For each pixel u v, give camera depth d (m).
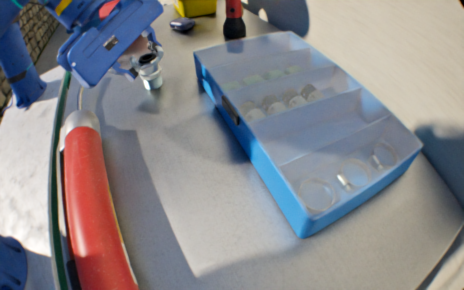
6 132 0.598
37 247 0.356
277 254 0.234
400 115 0.344
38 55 3.189
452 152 0.248
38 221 0.395
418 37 0.247
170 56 0.500
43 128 0.584
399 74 0.315
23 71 0.611
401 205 0.250
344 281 0.205
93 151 0.274
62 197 0.264
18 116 0.647
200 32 0.575
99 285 0.162
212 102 0.389
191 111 0.378
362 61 0.387
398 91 0.331
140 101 0.405
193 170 0.308
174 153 0.327
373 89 0.388
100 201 0.227
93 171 0.250
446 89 0.232
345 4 0.359
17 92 0.636
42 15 3.237
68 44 0.304
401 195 0.259
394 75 0.327
